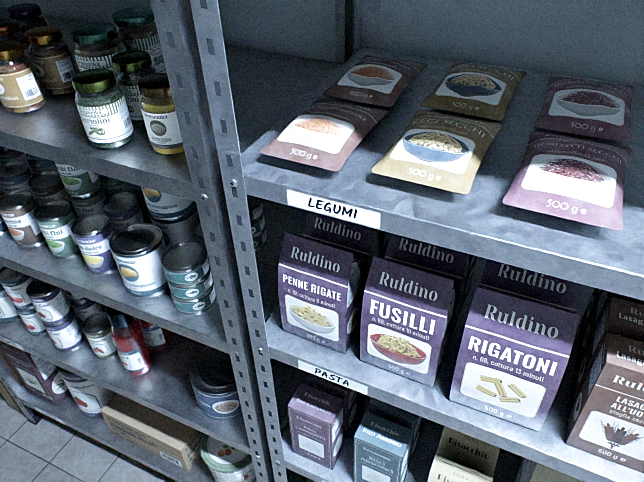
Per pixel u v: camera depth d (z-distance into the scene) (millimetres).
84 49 913
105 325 1398
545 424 808
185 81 651
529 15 912
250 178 705
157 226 1083
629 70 897
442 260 831
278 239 1226
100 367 1426
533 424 790
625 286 556
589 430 744
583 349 850
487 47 972
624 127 718
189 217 1119
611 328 713
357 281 859
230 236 826
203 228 811
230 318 931
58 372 1750
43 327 1506
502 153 731
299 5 1084
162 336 1429
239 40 1197
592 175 606
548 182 606
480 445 1032
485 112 772
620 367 655
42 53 950
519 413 787
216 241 816
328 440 1097
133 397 1367
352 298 854
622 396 681
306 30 1110
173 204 1077
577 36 900
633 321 708
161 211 1084
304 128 718
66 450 1848
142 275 1054
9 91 913
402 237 851
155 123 786
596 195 588
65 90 998
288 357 928
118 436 1706
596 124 723
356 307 891
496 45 963
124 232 1077
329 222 899
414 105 852
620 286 559
